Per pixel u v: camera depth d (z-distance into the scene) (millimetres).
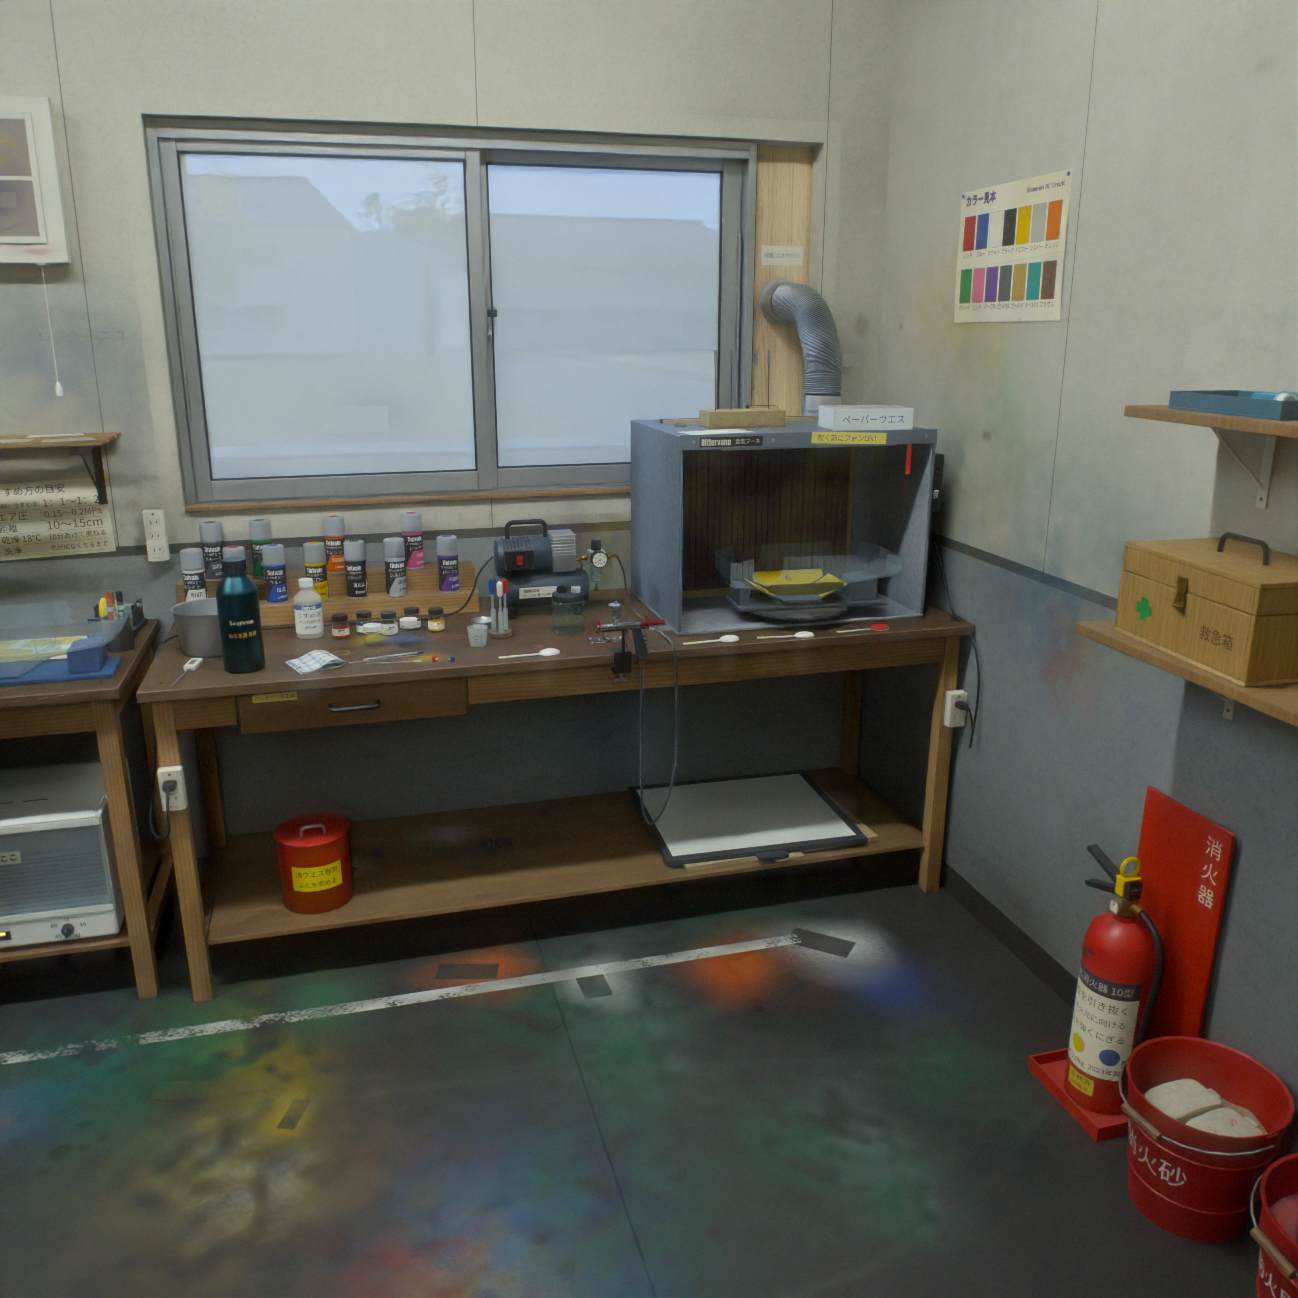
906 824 2990
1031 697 2460
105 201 2425
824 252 2911
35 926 2331
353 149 2576
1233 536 1687
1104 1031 2013
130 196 2436
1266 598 1520
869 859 3061
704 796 3069
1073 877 2358
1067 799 2359
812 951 2614
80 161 2390
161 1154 1958
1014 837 2567
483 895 2589
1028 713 2476
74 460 2553
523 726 3048
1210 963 1949
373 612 2692
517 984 2480
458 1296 1676
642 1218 1828
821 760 3346
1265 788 1827
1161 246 1961
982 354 2543
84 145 2384
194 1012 2368
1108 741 2213
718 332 2978
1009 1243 1774
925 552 2677
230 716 2259
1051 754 2404
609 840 2865
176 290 2542
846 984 2483
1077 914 2354
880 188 2905
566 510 2913
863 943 2647
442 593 2741
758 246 2921
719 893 2879
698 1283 1701
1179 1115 1802
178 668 2311
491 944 2640
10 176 2322
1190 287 1902
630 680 2484
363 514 2771
